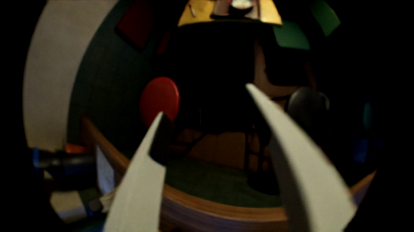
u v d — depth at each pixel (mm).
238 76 1116
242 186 580
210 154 1012
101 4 299
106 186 172
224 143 1004
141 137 943
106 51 484
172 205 125
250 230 82
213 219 104
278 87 971
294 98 347
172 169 709
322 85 788
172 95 494
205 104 1143
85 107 380
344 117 341
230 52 1116
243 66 1094
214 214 108
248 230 83
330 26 265
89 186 180
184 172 708
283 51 1027
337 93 677
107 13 378
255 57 1110
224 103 1093
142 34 734
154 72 1072
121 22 495
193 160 996
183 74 1262
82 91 352
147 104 521
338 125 603
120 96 680
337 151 530
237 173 796
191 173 715
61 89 201
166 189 152
